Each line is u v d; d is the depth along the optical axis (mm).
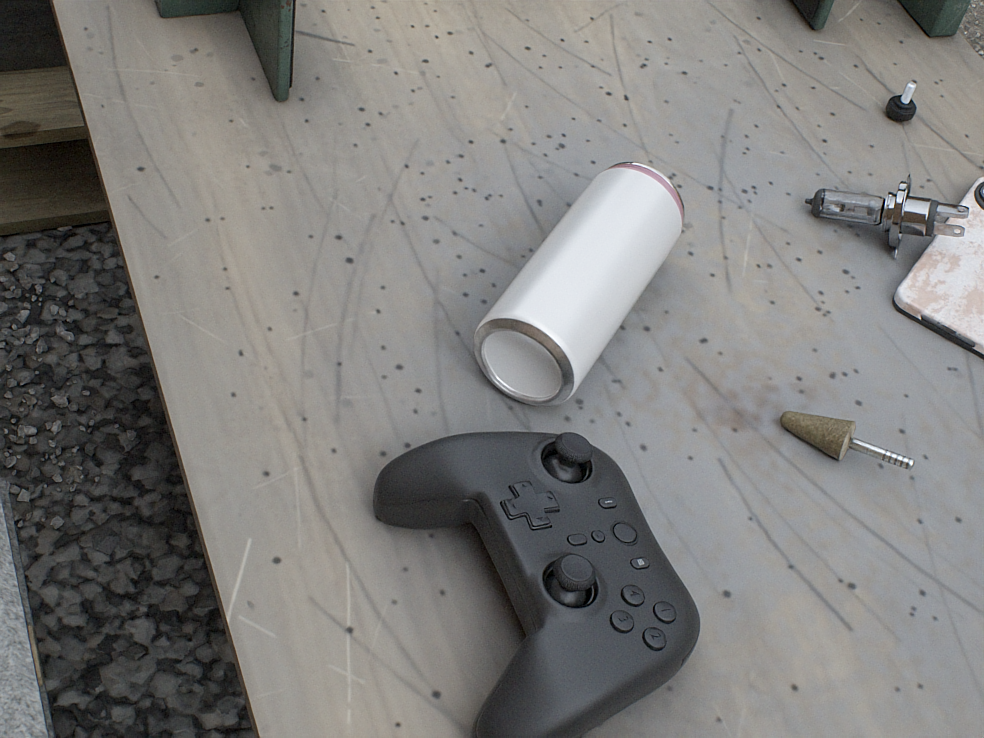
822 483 713
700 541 679
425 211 798
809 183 864
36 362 1222
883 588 677
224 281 741
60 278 1288
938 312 791
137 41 856
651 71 913
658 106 890
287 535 647
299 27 888
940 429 748
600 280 704
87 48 845
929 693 643
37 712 653
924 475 726
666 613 603
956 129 921
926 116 925
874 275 818
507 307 685
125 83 830
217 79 844
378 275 761
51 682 1038
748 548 681
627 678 583
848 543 691
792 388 752
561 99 880
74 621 1072
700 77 916
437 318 747
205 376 699
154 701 1040
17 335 1231
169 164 792
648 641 592
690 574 665
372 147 826
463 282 767
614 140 862
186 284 736
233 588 625
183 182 784
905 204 814
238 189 787
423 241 782
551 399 699
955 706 641
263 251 759
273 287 744
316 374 710
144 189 776
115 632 1071
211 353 709
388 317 742
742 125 890
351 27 896
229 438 677
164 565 1114
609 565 615
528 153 842
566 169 838
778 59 942
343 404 701
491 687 613
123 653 1061
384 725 594
